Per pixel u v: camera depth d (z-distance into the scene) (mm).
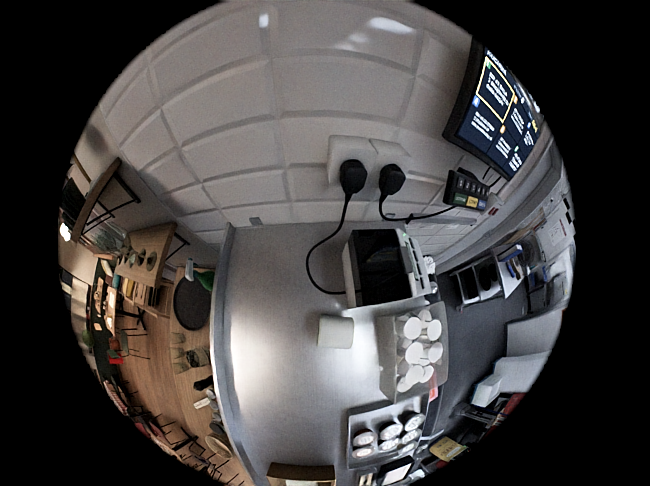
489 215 305
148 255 279
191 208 312
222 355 233
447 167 227
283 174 268
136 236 314
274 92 127
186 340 514
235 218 379
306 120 174
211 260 671
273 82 113
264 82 110
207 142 173
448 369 939
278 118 166
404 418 138
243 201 323
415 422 109
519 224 425
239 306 300
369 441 100
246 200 322
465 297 1235
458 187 205
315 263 354
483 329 1083
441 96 97
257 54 68
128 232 325
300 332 279
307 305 308
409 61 65
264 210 362
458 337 1144
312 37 54
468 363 879
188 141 156
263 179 273
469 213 377
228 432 93
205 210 330
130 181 153
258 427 140
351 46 65
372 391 204
